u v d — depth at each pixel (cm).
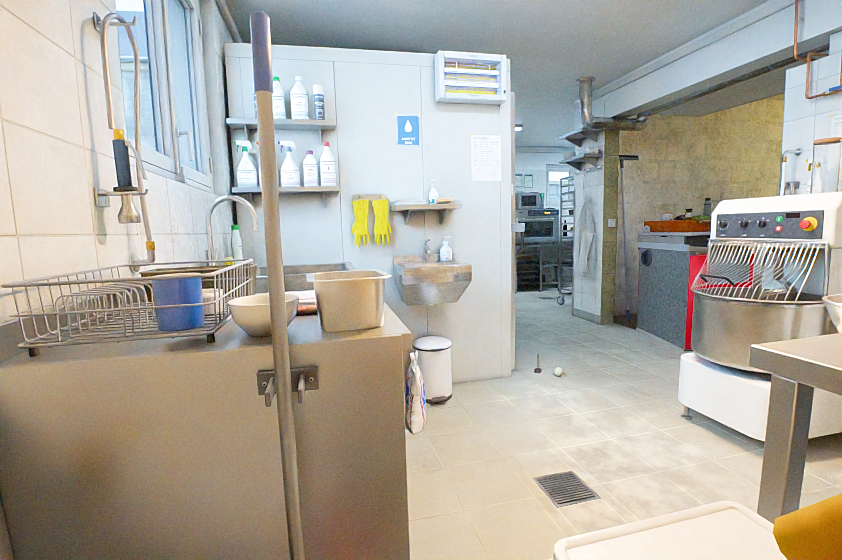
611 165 417.1
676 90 322.9
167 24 158.7
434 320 274.9
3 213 65.7
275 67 235.1
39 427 61.1
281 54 235.0
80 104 89.4
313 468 71.5
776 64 277.3
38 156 74.9
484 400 254.6
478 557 131.9
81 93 90.0
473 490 166.7
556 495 161.5
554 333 407.6
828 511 26.6
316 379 68.3
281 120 227.4
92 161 93.5
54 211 79.0
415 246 266.1
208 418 66.5
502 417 230.9
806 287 198.4
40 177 75.3
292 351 68.3
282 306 59.1
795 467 55.2
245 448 68.4
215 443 67.3
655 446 194.0
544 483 169.5
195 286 71.1
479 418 230.6
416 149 258.7
